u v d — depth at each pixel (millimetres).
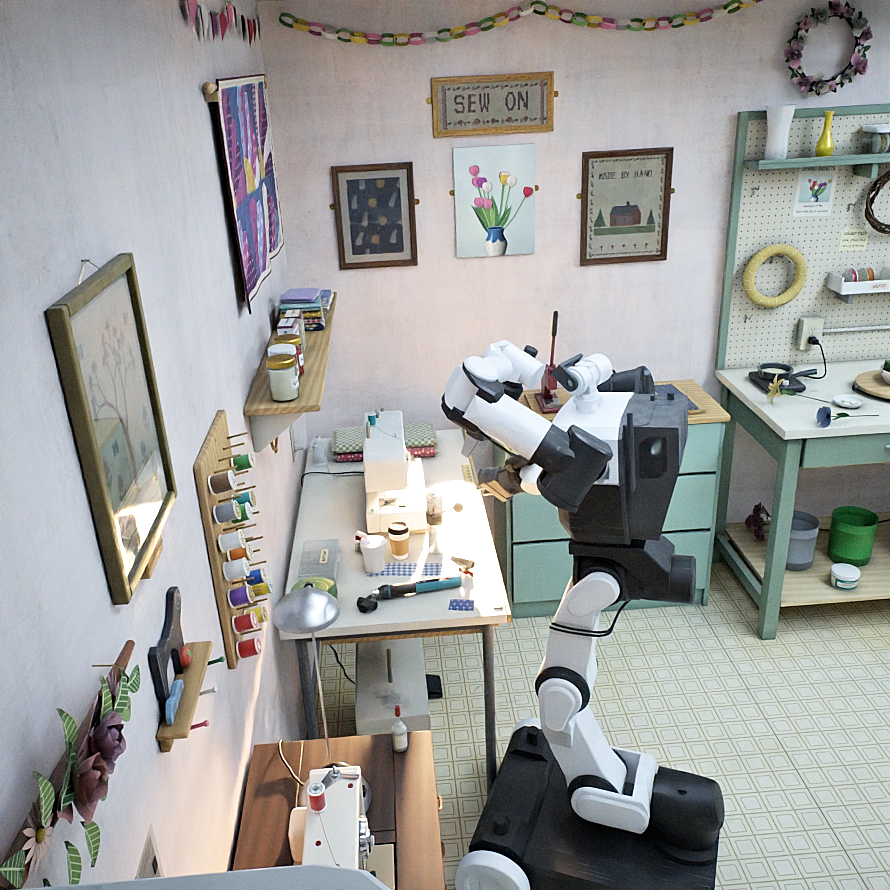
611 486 1879
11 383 851
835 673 3170
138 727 1167
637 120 3178
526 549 3400
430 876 1581
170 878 215
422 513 2726
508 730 2982
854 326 3519
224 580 1700
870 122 3199
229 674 1767
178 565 1429
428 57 3049
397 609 2391
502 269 3369
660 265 3402
